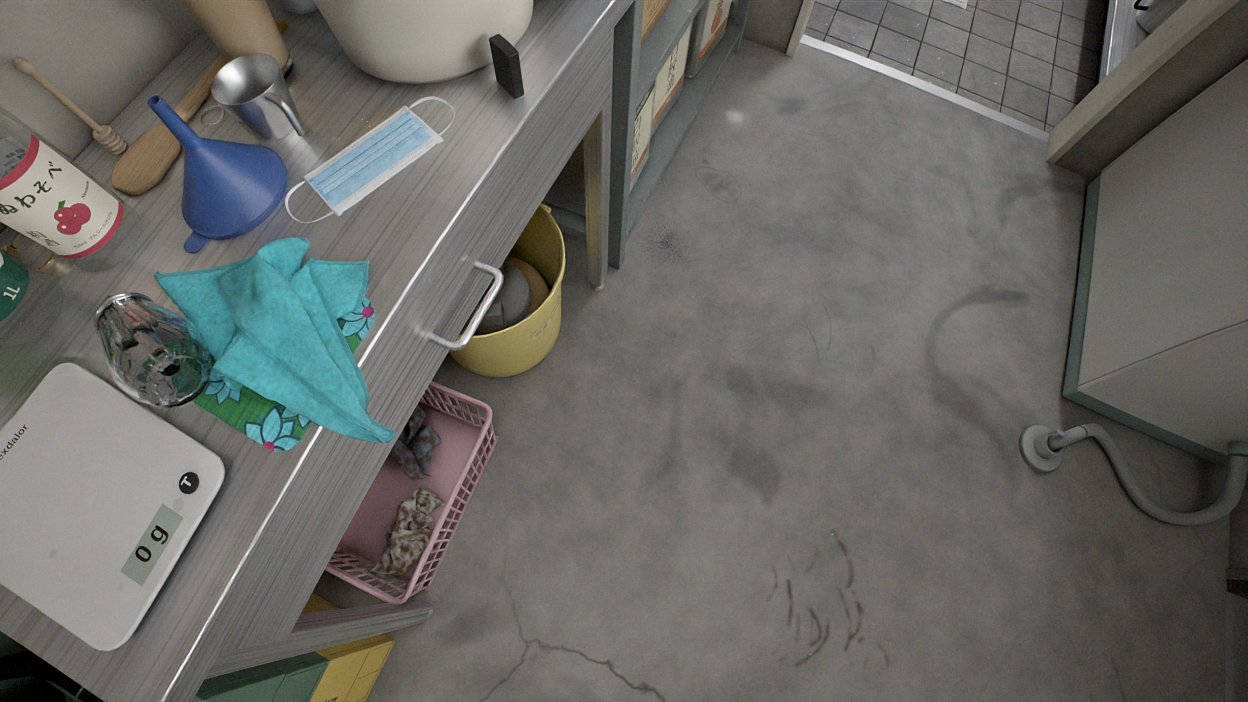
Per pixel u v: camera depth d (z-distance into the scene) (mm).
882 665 1089
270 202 508
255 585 431
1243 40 1126
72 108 490
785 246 1432
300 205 517
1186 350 971
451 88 569
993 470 1233
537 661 1094
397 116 554
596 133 872
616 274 1398
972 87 1662
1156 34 1246
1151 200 1213
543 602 1136
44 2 474
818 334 1348
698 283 1392
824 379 1308
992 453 1247
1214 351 943
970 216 1480
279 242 475
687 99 1475
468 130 548
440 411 1253
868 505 1207
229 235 500
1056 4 1829
